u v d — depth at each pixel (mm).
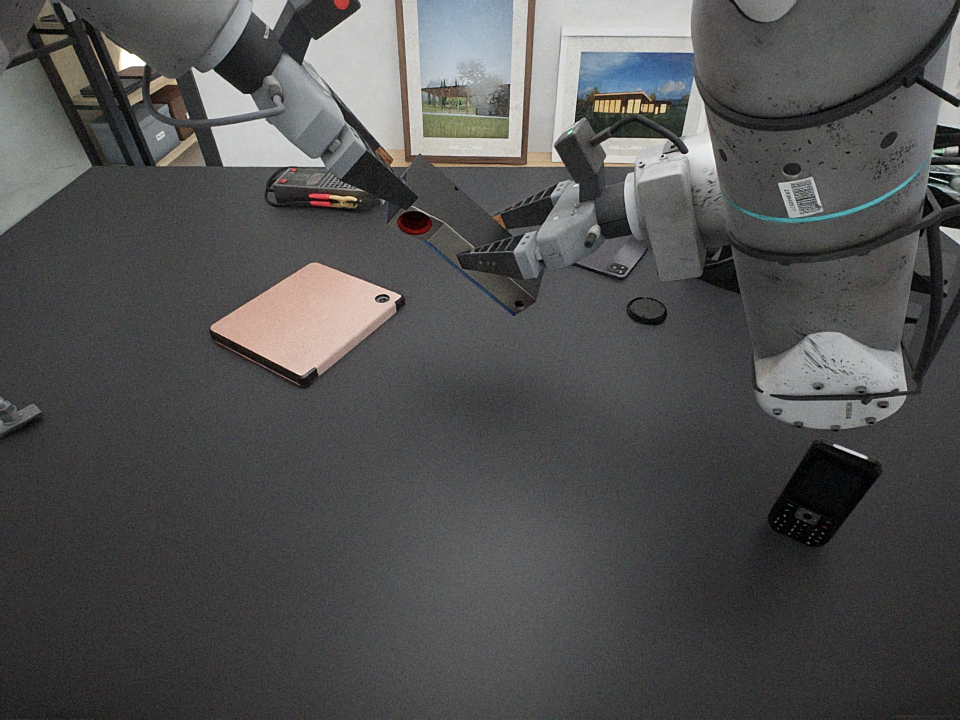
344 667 462
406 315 832
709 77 261
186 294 873
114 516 571
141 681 454
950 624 490
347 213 1083
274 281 901
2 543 548
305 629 485
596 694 447
